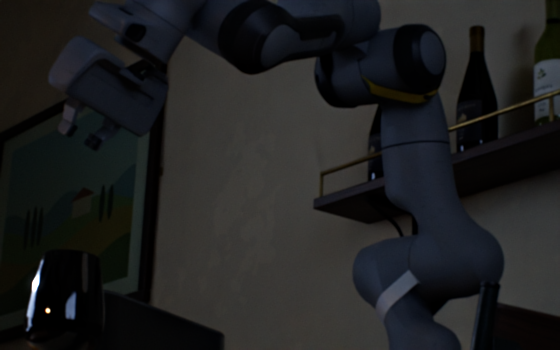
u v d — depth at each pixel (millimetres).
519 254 2683
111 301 1828
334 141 3224
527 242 2673
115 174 3973
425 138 2206
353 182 3134
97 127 4123
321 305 3123
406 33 2136
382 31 2179
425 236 2175
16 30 4775
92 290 1598
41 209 4288
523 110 2763
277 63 1882
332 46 2007
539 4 2796
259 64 1845
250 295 3345
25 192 4403
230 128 3581
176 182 3727
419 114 2211
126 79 1829
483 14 2921
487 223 2770
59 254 1603
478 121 2638
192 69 3797
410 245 2199
